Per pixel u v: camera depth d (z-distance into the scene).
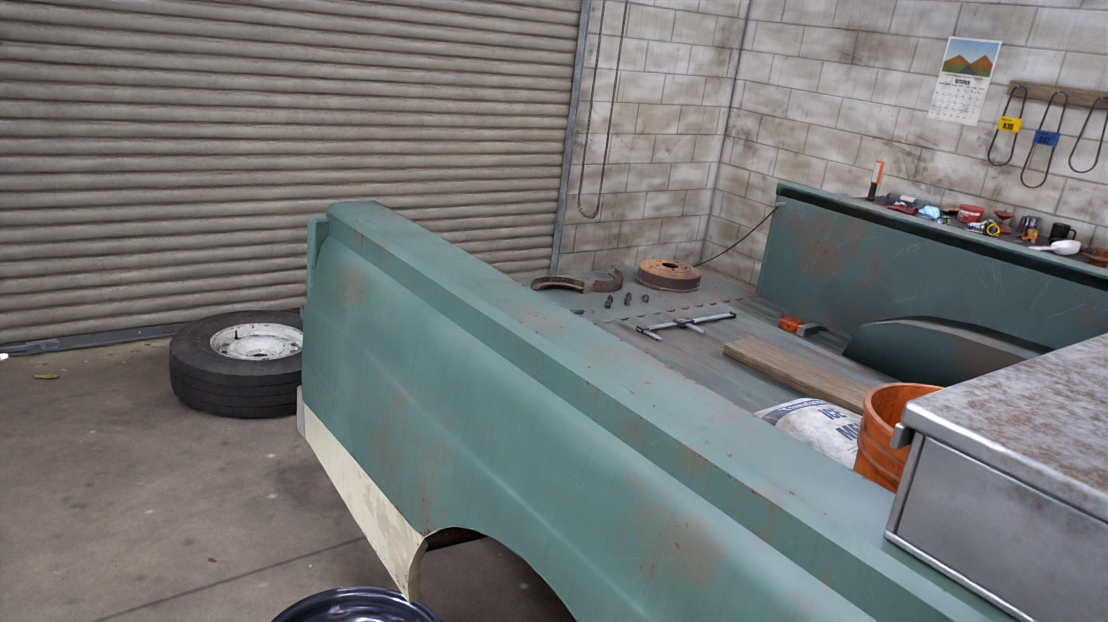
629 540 1.126
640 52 5.274
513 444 1.338
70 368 3.596
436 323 1.553
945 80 4.687
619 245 5.767
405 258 1.662
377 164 4.368
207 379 3.275
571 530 1.224
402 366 1.645
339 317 1.888
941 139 4.747
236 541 2.633
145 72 3.573
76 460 2.953
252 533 2.679
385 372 1.707
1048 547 0.743
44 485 2.796
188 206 3.871
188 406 3.403
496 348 1.413
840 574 0.896
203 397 3.308
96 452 3.014
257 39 3.794
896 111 4.944
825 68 5.295
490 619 2.432
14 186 3.425
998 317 2.404
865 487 0.977
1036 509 0.747
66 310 3.708
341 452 1.940
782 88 5.575
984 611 0.790
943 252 2.512
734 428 1.082
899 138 4.949
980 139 4.575
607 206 5.568
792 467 1.001
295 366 3.369
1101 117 4.101
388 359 1.701
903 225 2.605
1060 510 0.731
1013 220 4.485
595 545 1.182
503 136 4.787
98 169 3.587
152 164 3.708
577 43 4.850
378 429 1.740
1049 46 4.249
